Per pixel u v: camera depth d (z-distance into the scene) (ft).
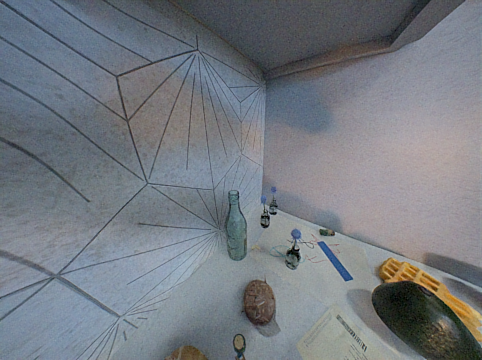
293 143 1.205
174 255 0.689
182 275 0.768
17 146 0.227
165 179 0.570
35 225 0.260
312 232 1.201
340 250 0.982
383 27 0.515
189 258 0.797
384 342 0.482
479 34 0.471
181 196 0.662
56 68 0.244
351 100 0.818
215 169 0.847
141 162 0.472
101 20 0.281
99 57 0.297
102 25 0.284
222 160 0.888
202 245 0.886
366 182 0.907
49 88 0.242
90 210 0.353
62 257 0.304
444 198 0.641
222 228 1.066
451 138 0.568
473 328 0.502
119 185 0.419
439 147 0.602
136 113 0.420
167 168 0.568
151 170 0.509
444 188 0.631
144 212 0.513
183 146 0.615
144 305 0.559
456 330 0.377
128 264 0.478
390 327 0.479
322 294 0.697
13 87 0.216
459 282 0.675
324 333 0.525
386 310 0.491
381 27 0.516
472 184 0.570
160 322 0.573
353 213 1.033
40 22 0.226
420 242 0.764
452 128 0.558
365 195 0.935
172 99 0.518
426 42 0.531
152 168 0.511
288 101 1.108
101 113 0.336
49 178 0.266
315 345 0.489
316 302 0.661
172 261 0.683
